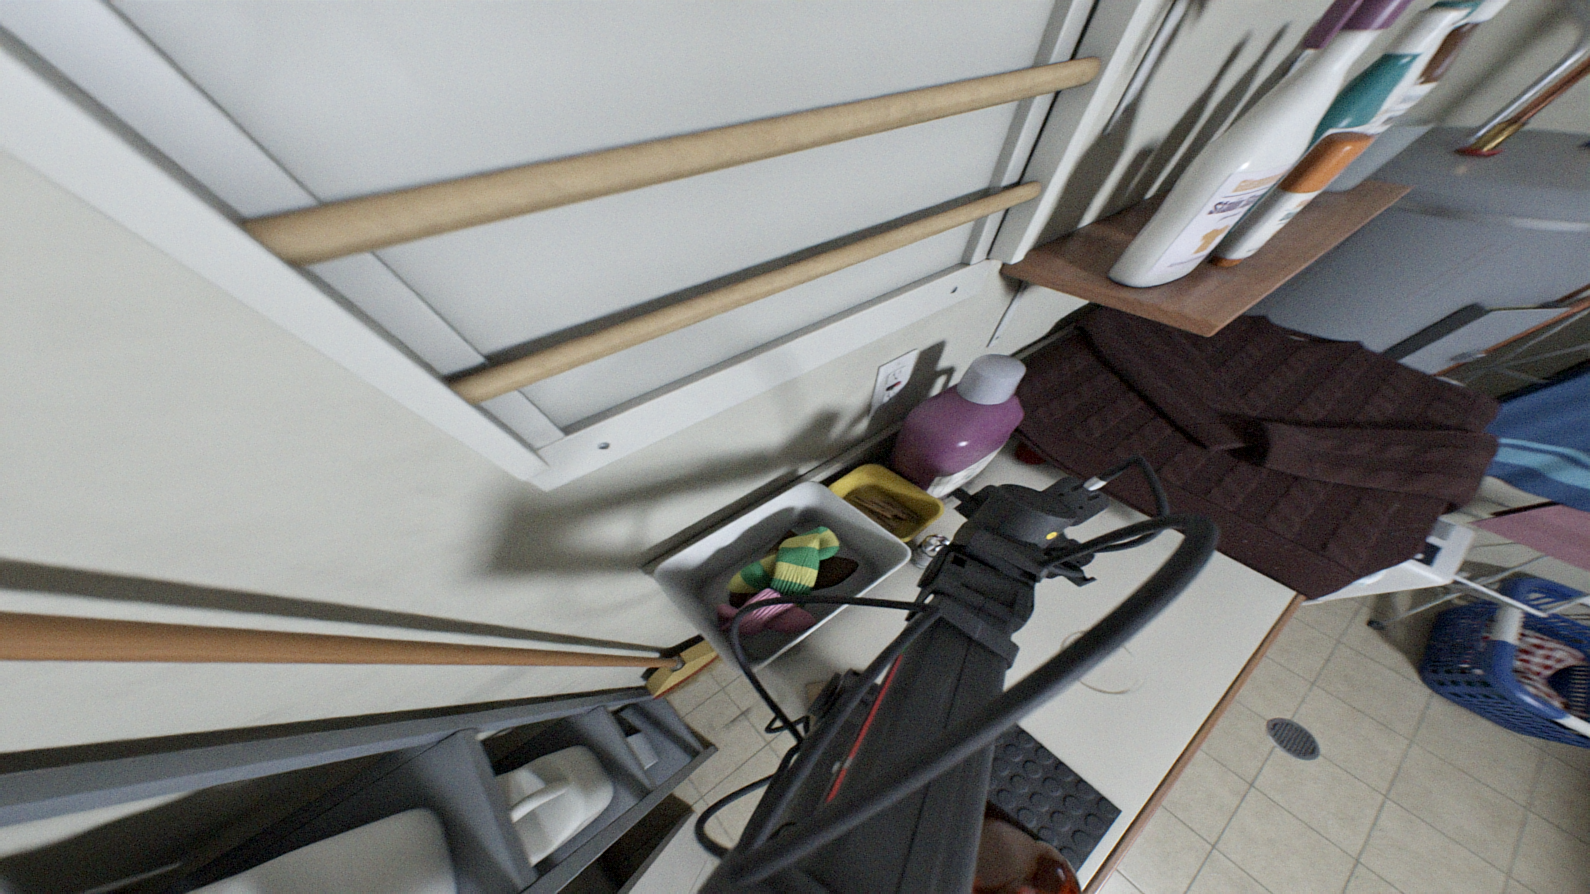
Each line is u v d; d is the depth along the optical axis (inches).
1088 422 24.38
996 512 12.44
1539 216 23.24
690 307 9.02
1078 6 9.88
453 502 11.05
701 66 6.92
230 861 16.53
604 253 8.27
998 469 28.02
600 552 17.54
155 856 15.37
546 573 16.32
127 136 3.88
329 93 5.02
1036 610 21.79
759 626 17.87
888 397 22.50
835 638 21.25
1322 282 30.45
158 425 6.54
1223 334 29.56
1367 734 44.31
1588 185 22.50
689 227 8.88
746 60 7.22
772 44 7.26
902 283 15.10
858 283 13.63
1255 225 15.87
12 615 6.06
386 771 18.28
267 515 8.53
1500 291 26.59
